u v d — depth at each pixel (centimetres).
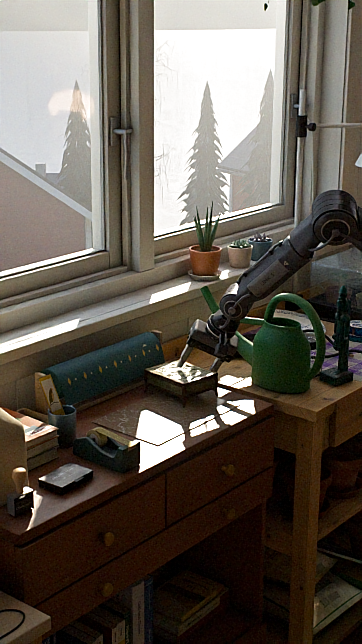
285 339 245.8
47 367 238.4
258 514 251.6
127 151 258.1
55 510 192.2
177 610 250.7
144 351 250.5
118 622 223.5
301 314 299.4
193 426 229.0
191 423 230.5
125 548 207.8
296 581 256.7
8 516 189.9
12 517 189.5
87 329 243.6
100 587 203.0
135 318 256.6
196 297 274.6
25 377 235.0
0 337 233.7
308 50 316.9
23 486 196.3
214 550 263.8
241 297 228.9
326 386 253.5
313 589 258.7
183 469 218.1
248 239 301.9
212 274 280.8
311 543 253.1
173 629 248.6
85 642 216.6
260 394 248.1
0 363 224.0
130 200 267.0
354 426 258.0
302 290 318.0
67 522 193.7
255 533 253.6
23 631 174.9
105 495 200.3
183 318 275.0
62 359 241.7
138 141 260.7
